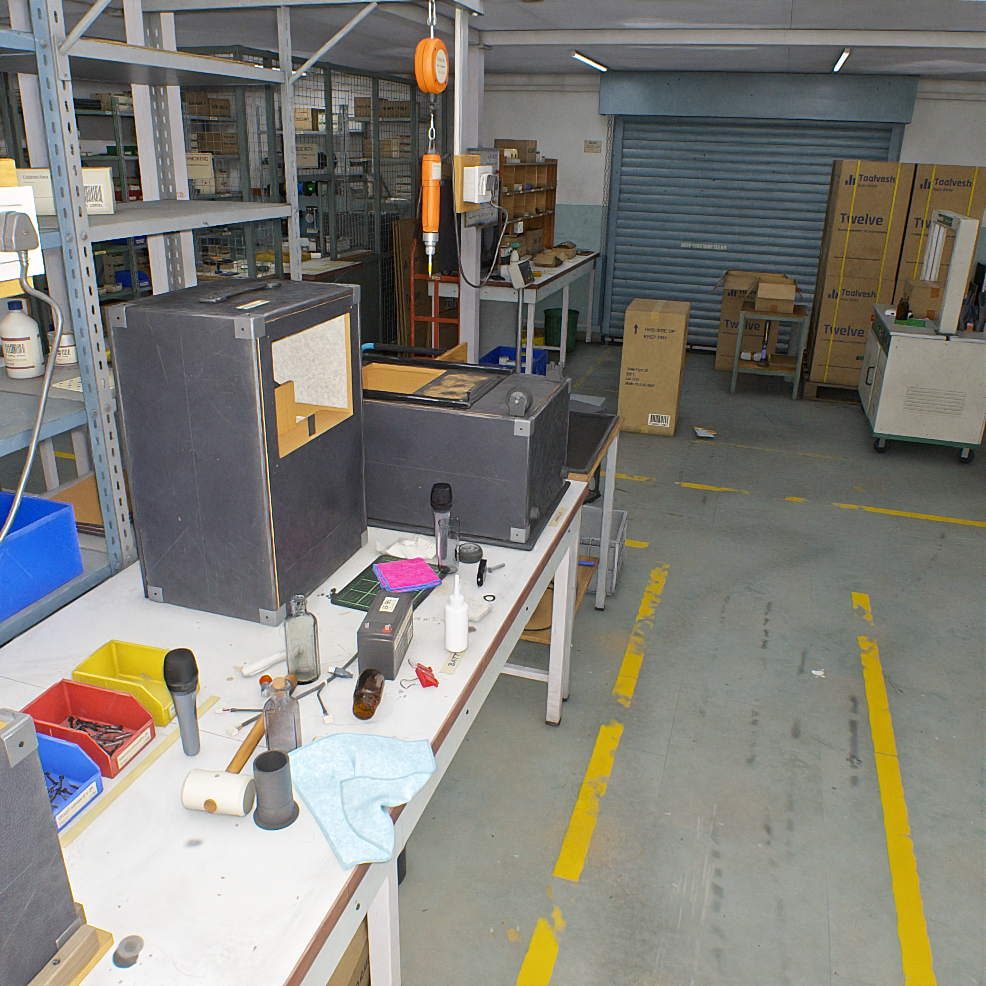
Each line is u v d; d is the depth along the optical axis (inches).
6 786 30.41
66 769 47.83
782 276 273.65
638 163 285.98
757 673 115.45
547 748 100.04
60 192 61.26
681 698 109.82
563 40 181.70
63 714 52.88
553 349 271.71
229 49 183.37
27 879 31.93
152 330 58.60
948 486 183.51
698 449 202.35
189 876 42.18
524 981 71.33
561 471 89.14
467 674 59.45
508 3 150.17
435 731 53.53
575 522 92.16
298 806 46.89
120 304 59.68
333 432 69.16
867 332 235.98
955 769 97.49
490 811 90.20
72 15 166.19
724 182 279.46
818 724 105.17
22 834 31.43
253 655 60.93
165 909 40.25
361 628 57.80
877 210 224.55
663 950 74.46
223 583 64.61
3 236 30.71
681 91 264.67
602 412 164.16
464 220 192.61
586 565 125.80
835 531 159.93
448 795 92.31
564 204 299.50
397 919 54.14
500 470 76.45
